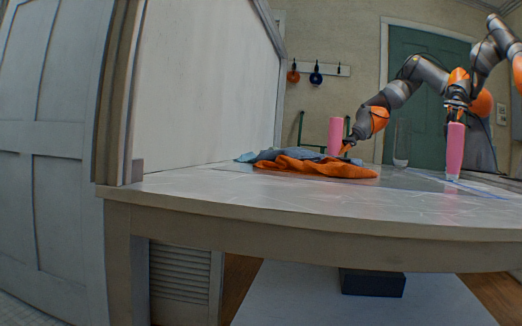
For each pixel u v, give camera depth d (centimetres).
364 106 173.4
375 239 40.0
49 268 127.2
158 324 146.8
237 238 42.9
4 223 127.8
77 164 122.8
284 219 40.7
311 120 284.5
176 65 69.4
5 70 122.8
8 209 127.0
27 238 125.6
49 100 121.9
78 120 121.6
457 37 256.1
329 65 277.6
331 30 277.0
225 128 113.4
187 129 80.2
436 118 266.8
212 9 84.7
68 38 119.8
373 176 96.1
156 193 43.4
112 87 44.2
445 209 49.8
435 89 164.7
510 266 36.6
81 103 121.1
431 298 145.2
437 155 268.4
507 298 174.0
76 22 119.1
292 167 93.5
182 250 144.4
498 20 105.8
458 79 134.6
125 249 45.8
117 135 43.9
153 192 43.6
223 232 43.1
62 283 125.7
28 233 125.4
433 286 160.6
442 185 94.5
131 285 46.3
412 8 263.2
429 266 39.0
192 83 79.9
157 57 61.1
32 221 124.7
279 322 123.4
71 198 123.9
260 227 42.3
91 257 123.6
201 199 42.5
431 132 268.3
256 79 155.5
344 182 78.4
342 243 40.7
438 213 45.8
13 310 116.9
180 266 145.5
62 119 122.0
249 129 149.7
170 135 71.3
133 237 46.6
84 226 122.9
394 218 40.5
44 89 121.8
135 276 47.5
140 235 45.2
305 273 178.4
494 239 36.2
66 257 126.0
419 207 50.4
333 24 276.4
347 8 273.4
